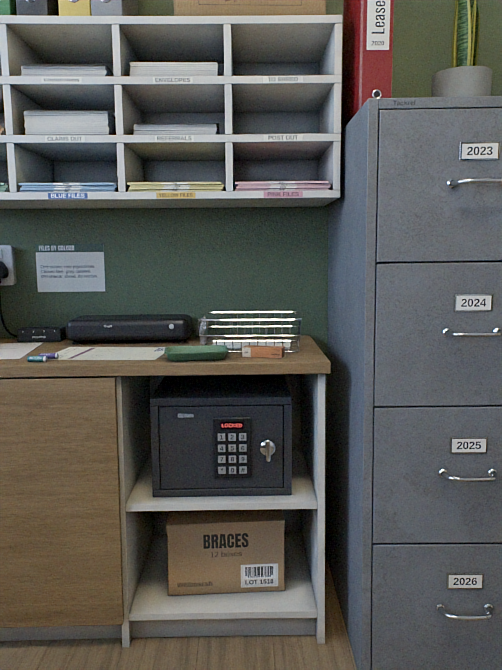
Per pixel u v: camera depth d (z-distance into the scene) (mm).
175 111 1921
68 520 1595
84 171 1962
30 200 1670
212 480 1654
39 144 1651
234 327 2039
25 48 1728
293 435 2069
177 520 1733
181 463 1647
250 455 1639
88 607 1625
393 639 1496
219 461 1637
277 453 1646
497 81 1951
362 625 1491
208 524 1713
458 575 1474
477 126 1350
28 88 1649
